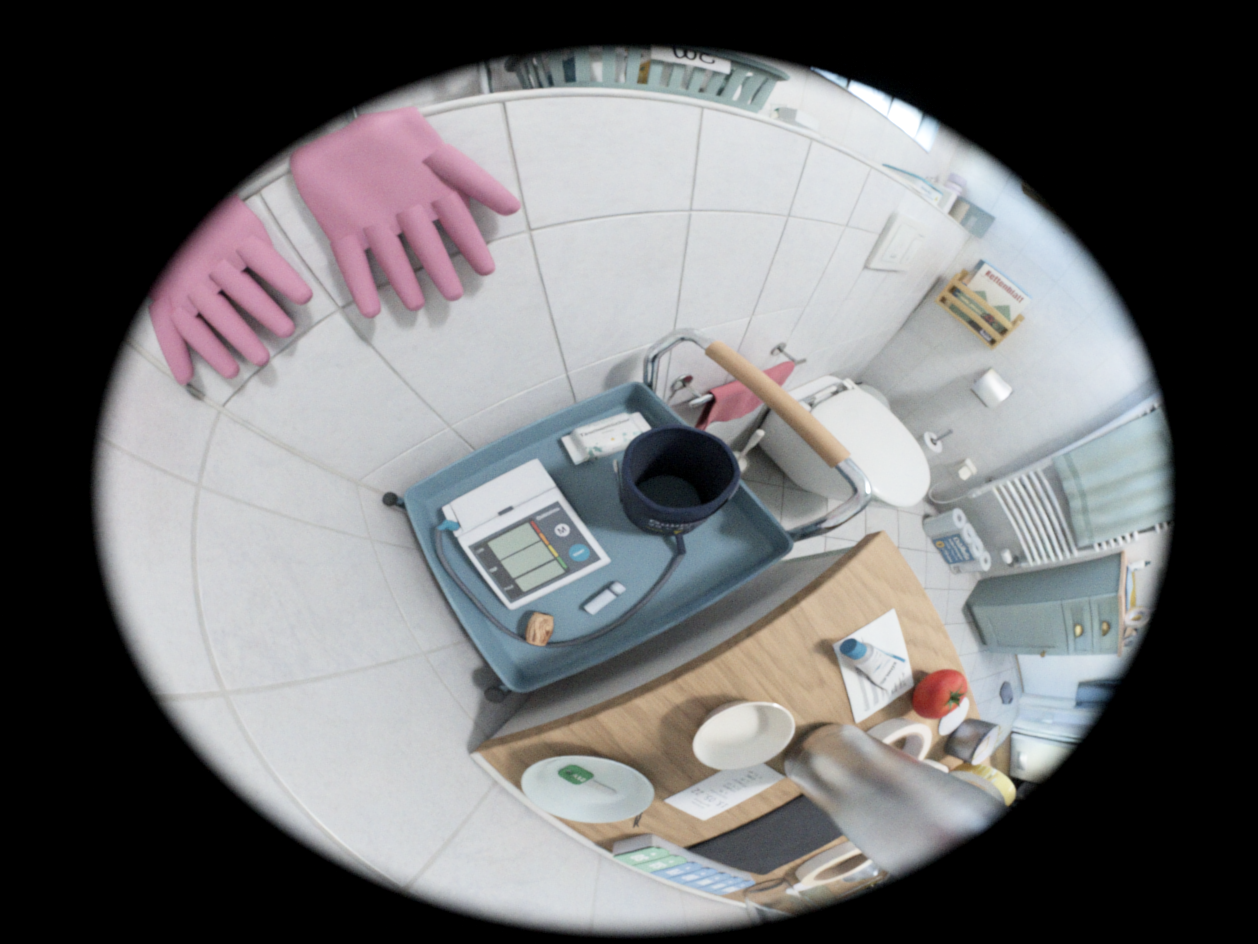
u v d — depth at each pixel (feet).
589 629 0.998
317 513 0.642
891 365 3.137
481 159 0.235
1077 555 1.139
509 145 0.223
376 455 0.904
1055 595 1.305
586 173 0.369
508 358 0.895
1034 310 0.848
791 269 1.018
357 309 0.438
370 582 0.721
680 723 0.550
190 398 0.205
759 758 0.441
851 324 1.901
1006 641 2.012
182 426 0.188
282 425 0.526
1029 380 1.397
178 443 0.177
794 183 0.497
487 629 0.958
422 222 0.306
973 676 2.384
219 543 0.257
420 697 0.550
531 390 1.105
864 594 0.663
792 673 0.592
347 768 0.187
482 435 1.186
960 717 0.423
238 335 0.219
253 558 0.339
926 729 0.395
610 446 1.186
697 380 1.694
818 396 2.570
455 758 0.439
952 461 3.026
